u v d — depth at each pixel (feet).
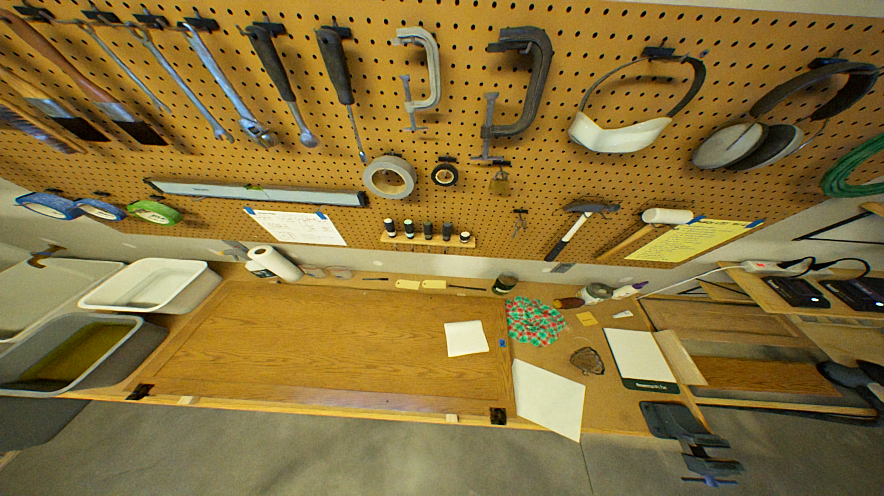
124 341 2.489
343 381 2.560
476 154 1.659
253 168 1.907
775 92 1.123
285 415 4.542
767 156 1.299
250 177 2.002
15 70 1.340
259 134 1.456
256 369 2.606
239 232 2.866
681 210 1.920
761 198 1.867
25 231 3.343
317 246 3.214
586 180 1.810
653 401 2.692
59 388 2.286
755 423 4.804
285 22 1.081
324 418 4.536
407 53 1.159
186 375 2.532
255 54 1.201
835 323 3.700
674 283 3.604
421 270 3.743
